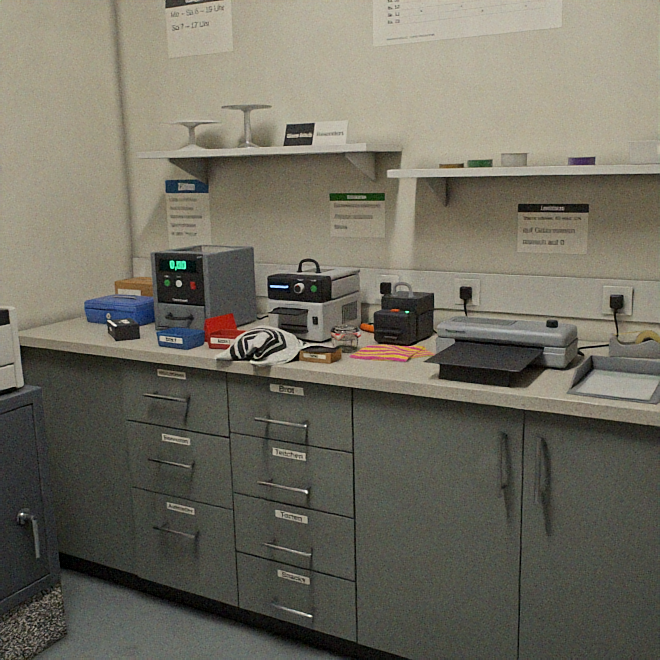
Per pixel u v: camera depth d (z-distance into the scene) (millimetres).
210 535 2468
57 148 2845
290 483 2277
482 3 2361
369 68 2574
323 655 2371
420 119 2523
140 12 2977
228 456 2372
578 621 1928
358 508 2179
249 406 2298
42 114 2776
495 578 2015
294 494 2278
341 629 2286
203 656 2381
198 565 2517
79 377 2648
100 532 2742
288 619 2377
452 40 2426
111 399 2594
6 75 2636
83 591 2767
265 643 2438
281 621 2469
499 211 2454
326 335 2447
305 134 2568
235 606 2552
